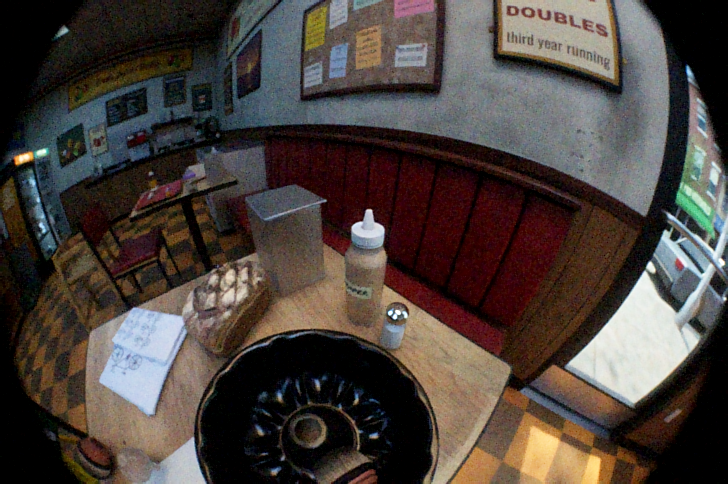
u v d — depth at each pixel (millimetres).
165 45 1723
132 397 145
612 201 342
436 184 712
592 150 349
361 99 904
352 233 279
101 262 643
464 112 615
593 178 376
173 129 2808
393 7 544
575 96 320
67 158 1084
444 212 721
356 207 1046
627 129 225
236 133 2562
